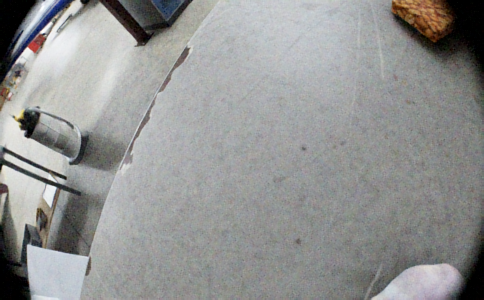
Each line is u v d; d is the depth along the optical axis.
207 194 0.119
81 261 0.209
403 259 0.075
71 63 2.909
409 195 0.084
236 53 0.148
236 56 0.147
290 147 0.112
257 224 0.105
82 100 2.101
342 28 0.127
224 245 0.106
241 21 0.160
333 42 0.125
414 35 0.107
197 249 0.110
